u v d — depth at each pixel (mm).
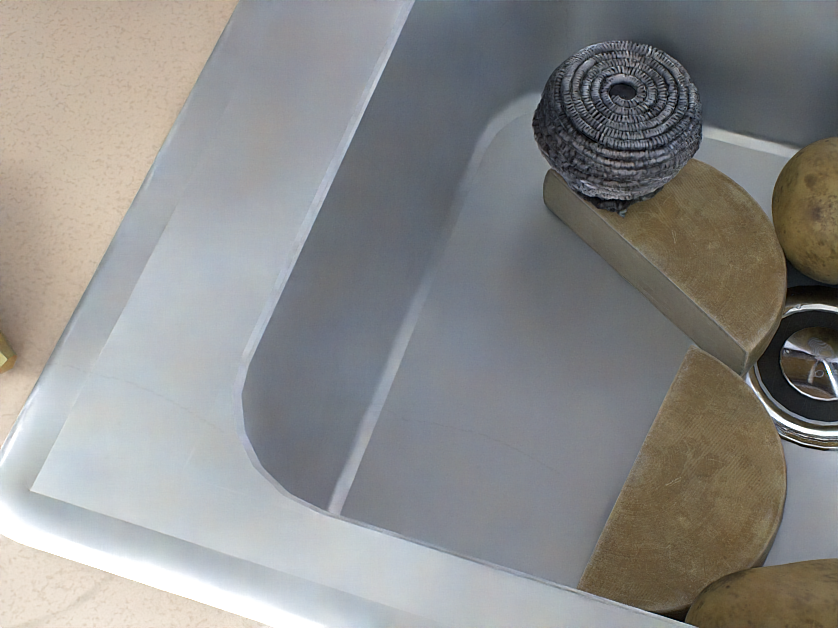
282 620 534
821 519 734
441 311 793
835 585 654
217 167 632
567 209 809
